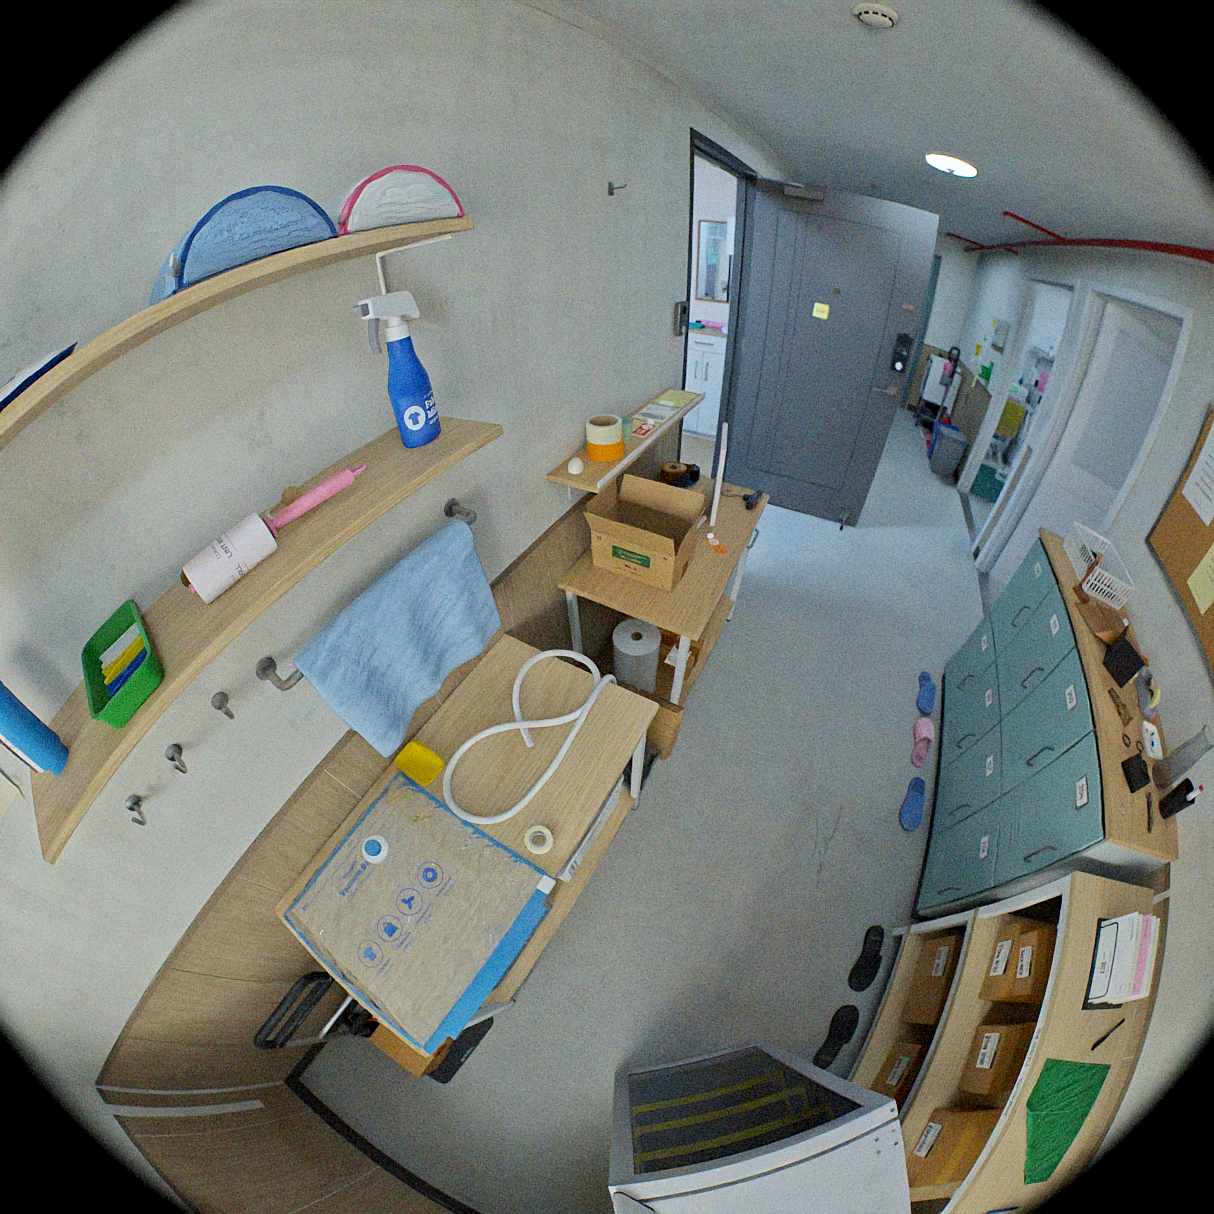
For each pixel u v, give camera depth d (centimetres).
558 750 92.7
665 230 107.8
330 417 52.6
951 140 66.3
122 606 31.5
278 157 24.6
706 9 32.8
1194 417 44.4
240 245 19.9
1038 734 88.3
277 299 37.1
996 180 81.0
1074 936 37.7
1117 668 67.4
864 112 73.3
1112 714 62.0
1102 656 74.4
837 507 267.2
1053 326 269.9
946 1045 50.0
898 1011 81.2
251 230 19.8
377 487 49.6
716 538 145.6
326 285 42.0
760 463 270.8
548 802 84.4
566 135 58.8
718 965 112.1
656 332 130.0
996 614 141.4
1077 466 156.1
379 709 68.9
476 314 67.5
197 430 35.7
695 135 93.8
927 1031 72.6
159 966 34.2
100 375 21.4
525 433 94.5
